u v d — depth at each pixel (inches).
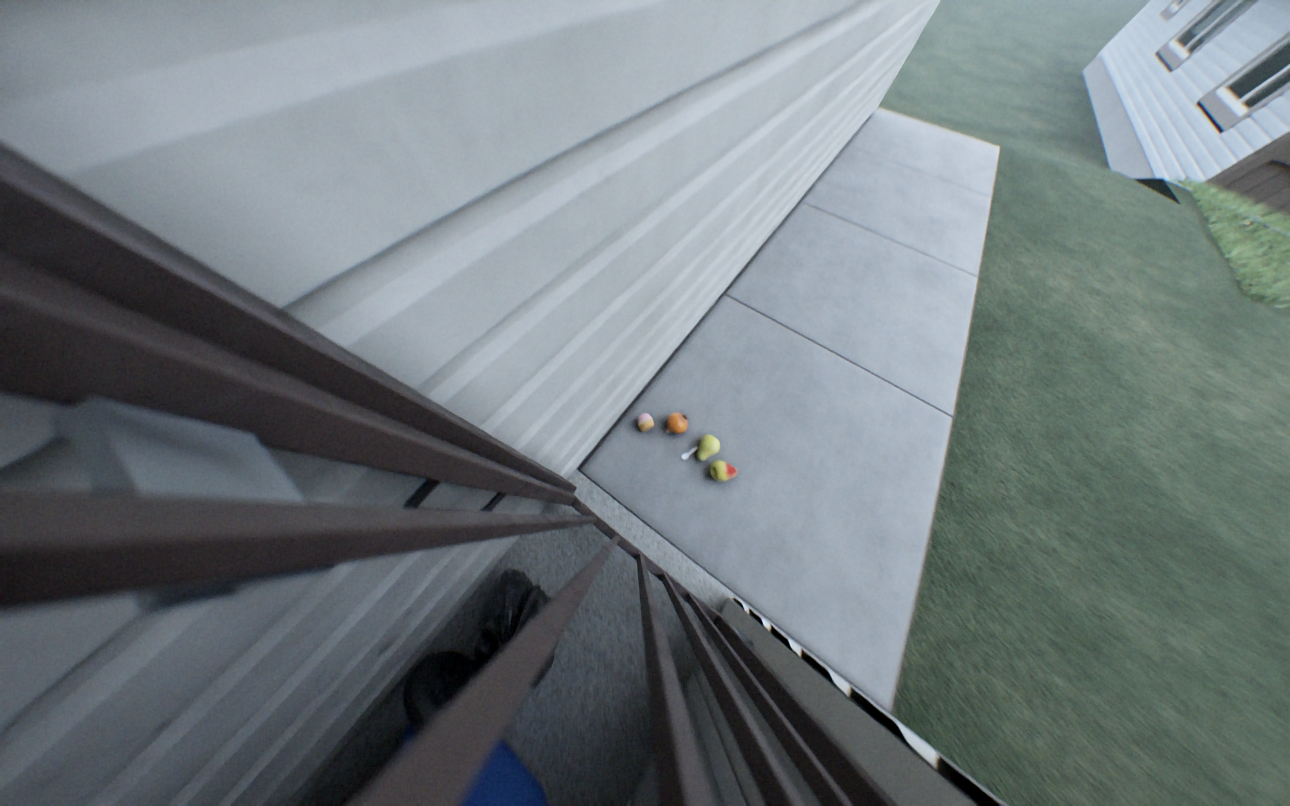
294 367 5.91
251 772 15.11
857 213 66.75
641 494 35.71
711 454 36.83
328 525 3.39
